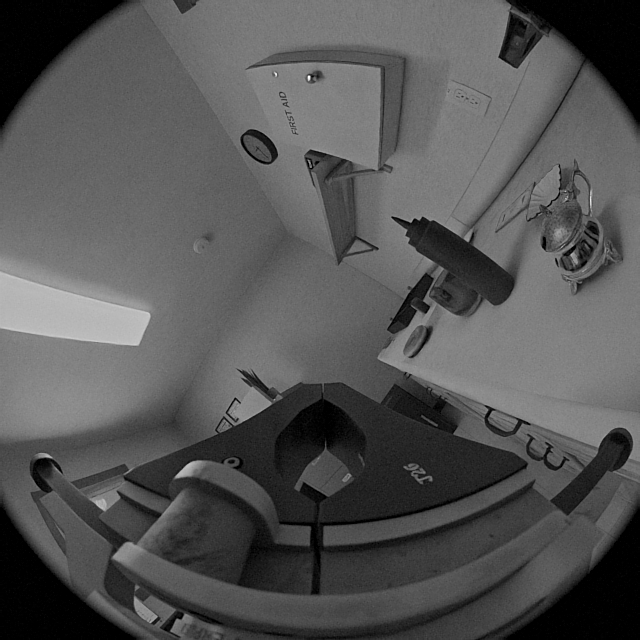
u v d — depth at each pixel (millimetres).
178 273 1342
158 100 465
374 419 58
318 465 1258
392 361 816
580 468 132
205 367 2201
